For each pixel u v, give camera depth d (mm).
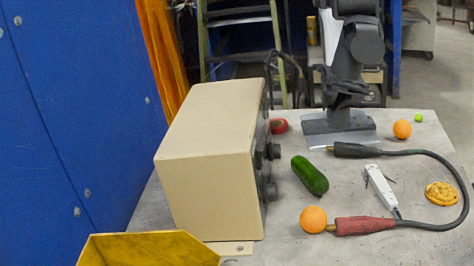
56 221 695
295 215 835
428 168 897
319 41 2378
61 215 711
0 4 432
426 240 749
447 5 5480
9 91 517
